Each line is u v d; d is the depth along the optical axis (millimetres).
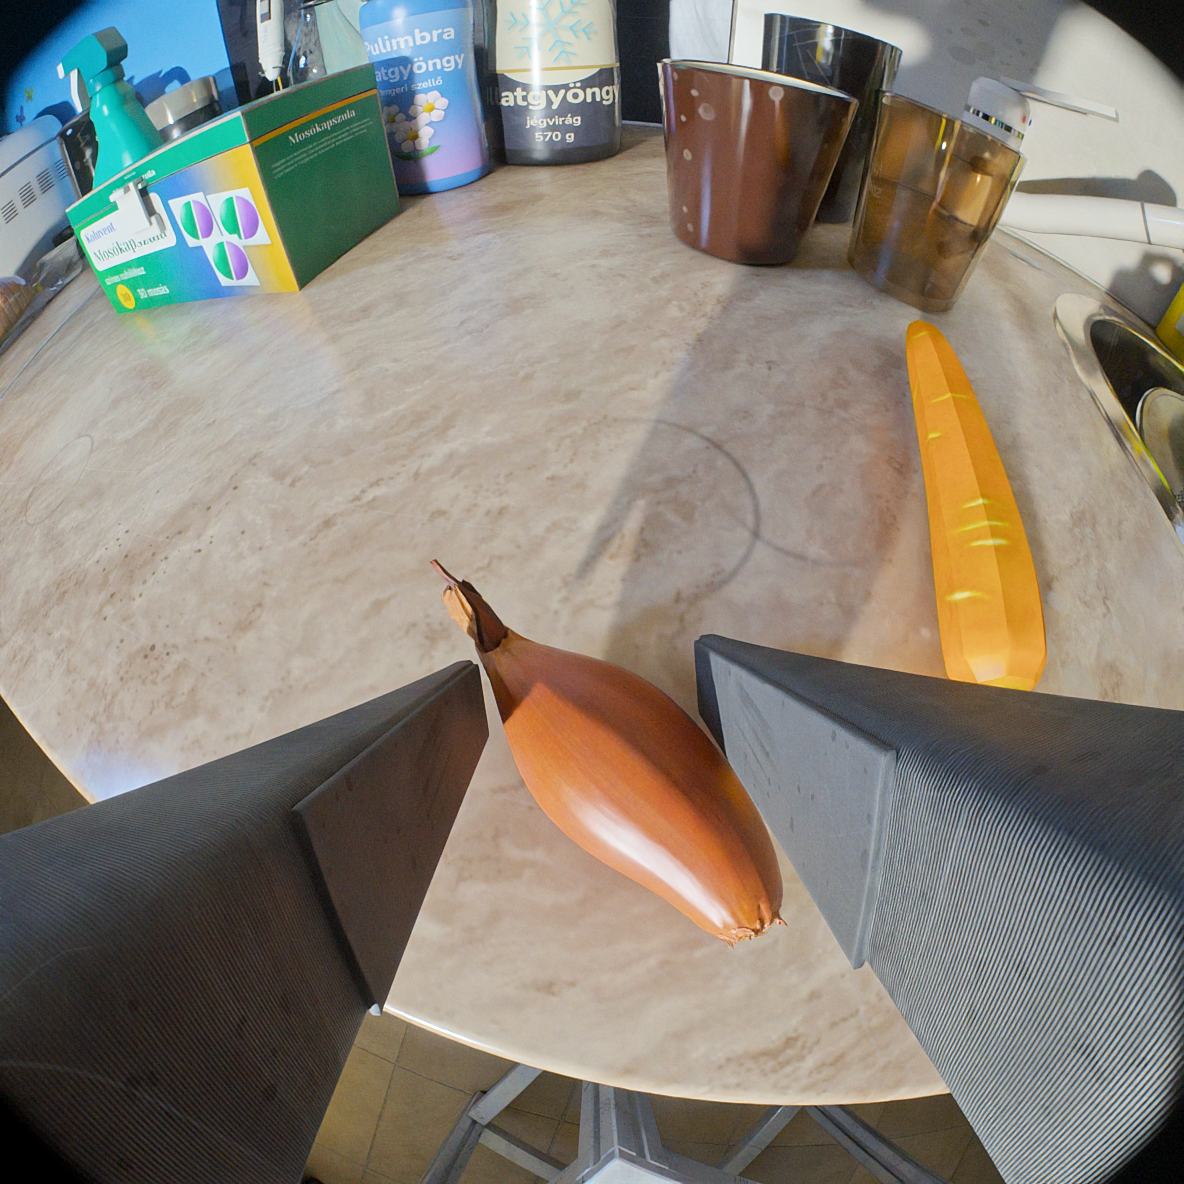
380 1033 721
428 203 253
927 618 122
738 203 174
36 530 143
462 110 219
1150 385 272
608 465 145
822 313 188
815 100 121
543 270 200
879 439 152
